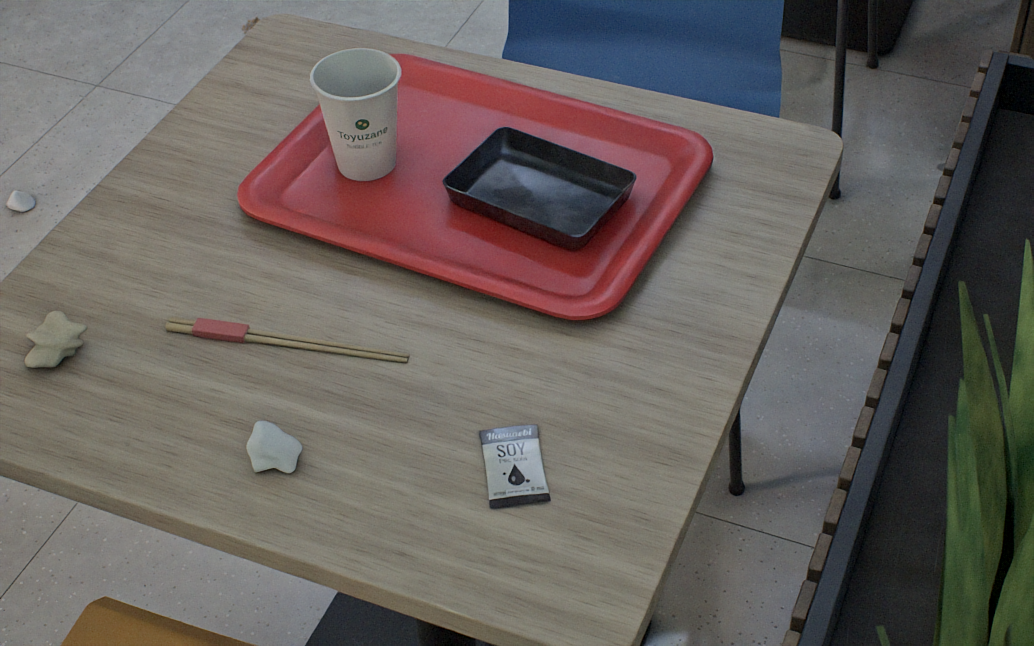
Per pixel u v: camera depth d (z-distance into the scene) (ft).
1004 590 3.635
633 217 4.743
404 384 4.243
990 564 3.683
